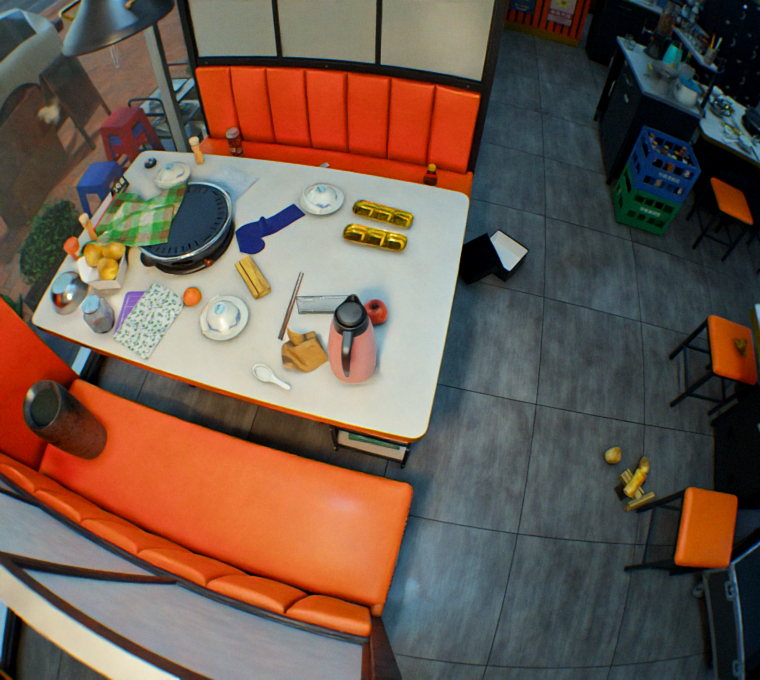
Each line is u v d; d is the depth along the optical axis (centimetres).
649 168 221.8
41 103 241.3
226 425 194.8
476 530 173.7
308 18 165.3
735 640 106.4
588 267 244.2
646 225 257.2
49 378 142.1
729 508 130.3
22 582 27.6
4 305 113.6
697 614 142.3
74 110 269.7
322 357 127.6
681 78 204.6
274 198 161.4
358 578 124.4
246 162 172.1
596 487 181.5
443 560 167.3
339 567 125.7
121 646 26.7
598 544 167.7
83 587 43.4
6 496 71.7
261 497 136.5
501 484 183.8
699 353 216.6
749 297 238.9
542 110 325.7
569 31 390.8
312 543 129.3
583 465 187.1
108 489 133.3
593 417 198.9
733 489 156.2
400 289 142.0
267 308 137.7
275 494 137.2
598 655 139.6
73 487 133.1
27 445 130.2
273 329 134.1
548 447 191.9
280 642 59.9
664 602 149.0
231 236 150.2
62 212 191.3
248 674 37.8
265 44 180.0
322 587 123.2
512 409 201.4
